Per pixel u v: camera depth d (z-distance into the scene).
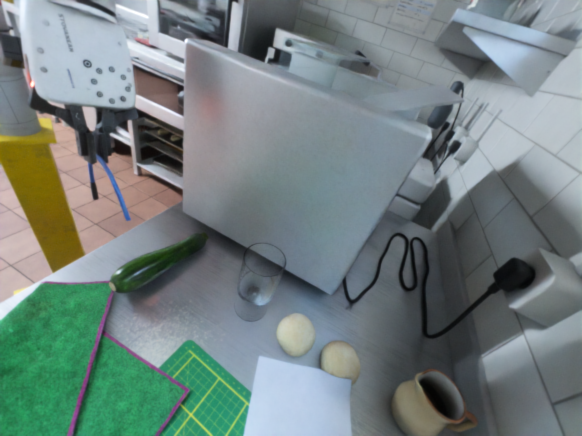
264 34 1.389
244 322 0.426
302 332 0.398
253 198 0.456
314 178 0.386
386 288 0.578
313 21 1.726
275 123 0.370
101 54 0.295
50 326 0.341
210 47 0.362
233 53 0.370
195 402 0.323
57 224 0.808
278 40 1.313
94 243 1.450
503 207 0.581
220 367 0.361
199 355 0.366
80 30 0.274
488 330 0.445
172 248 0.458
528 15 1.076
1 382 0.285
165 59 1.462
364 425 0.357
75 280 0.406
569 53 0.627
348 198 0.378
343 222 0.401
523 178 0.561
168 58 1.450
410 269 0.655
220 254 0.526
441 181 1.113
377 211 0.368
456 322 0.429
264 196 0.443
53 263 0.878
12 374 0.293
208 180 0.482
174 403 0.314
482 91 1.183
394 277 0.615
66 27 0.266
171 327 0.389
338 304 0.508
